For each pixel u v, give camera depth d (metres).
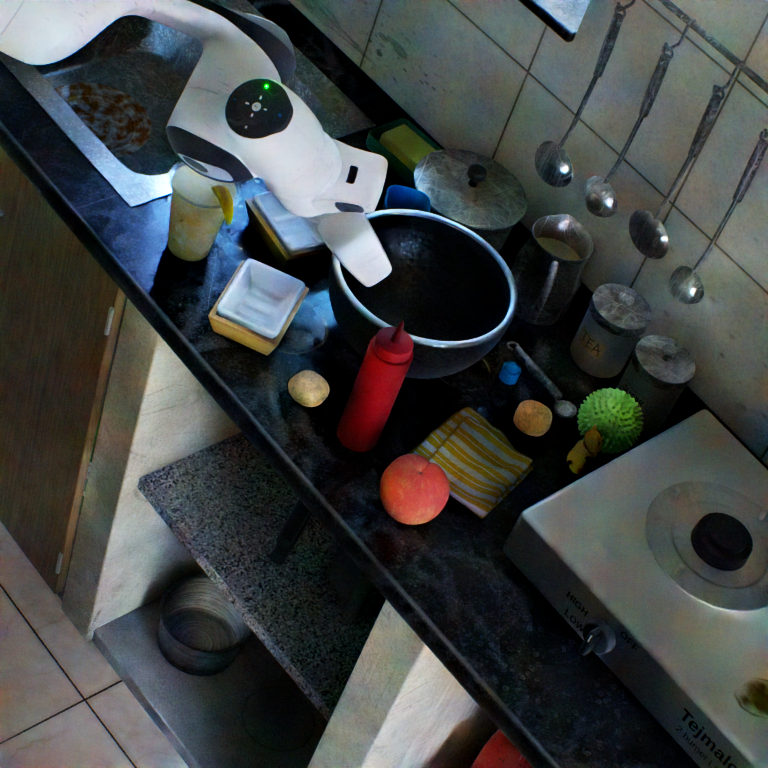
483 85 2.458
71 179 2.299
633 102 2.252
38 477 2.676
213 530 2.485
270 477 2.584
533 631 1.991
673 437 2.133
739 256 2.206
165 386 2.375
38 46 1.693
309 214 1.855
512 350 2.299
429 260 2.292
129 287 2.205
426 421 2.175
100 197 2.290
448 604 1.984
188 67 2.780
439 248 2.283
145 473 2.518
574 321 2.385
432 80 2.537
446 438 2.151
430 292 2.299
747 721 1.856
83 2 1.699
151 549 2.714
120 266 2.213
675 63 2.173
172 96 2.763
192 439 2.541
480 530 2.075
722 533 2.003
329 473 2.071
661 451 2.110
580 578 1.940
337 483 2.063
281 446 2.079
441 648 1.951
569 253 2.341
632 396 2.239
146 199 2.308
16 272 2.491
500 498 2.117
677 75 2.178
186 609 2.854
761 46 2.059
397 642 2.087
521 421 2.185
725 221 2.117
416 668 2.088
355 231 1.870
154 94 2.754
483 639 1.963
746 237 2.186
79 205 2.268
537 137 2.412
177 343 2.161
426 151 2.506
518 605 2.012
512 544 2.012
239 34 1.796
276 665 2.832
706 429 2.161
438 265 2.293
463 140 2.532
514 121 2.436
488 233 2.350
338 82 2.614
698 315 2.297
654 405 2.233
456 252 2.278
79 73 2.740
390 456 2.117
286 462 2.067
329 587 2.473
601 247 2.392
